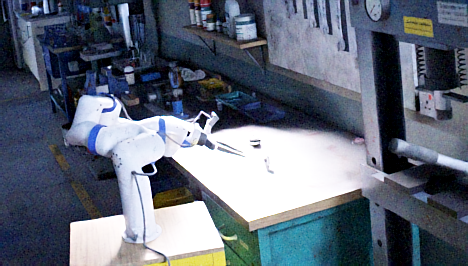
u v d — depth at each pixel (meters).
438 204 1.777
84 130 2.267
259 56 3.787
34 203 5.038
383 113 2.184
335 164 2.645
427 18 1.775
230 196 2.477
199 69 4.747
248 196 2.456
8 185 5.479
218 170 2.752
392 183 1.971
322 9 2.995
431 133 2.464
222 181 2.631
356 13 2.091
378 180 2.049
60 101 7.228
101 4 5.388
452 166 1.428
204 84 4.105
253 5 3.757
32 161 6.019
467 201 1.754
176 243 2.103
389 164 2.206
